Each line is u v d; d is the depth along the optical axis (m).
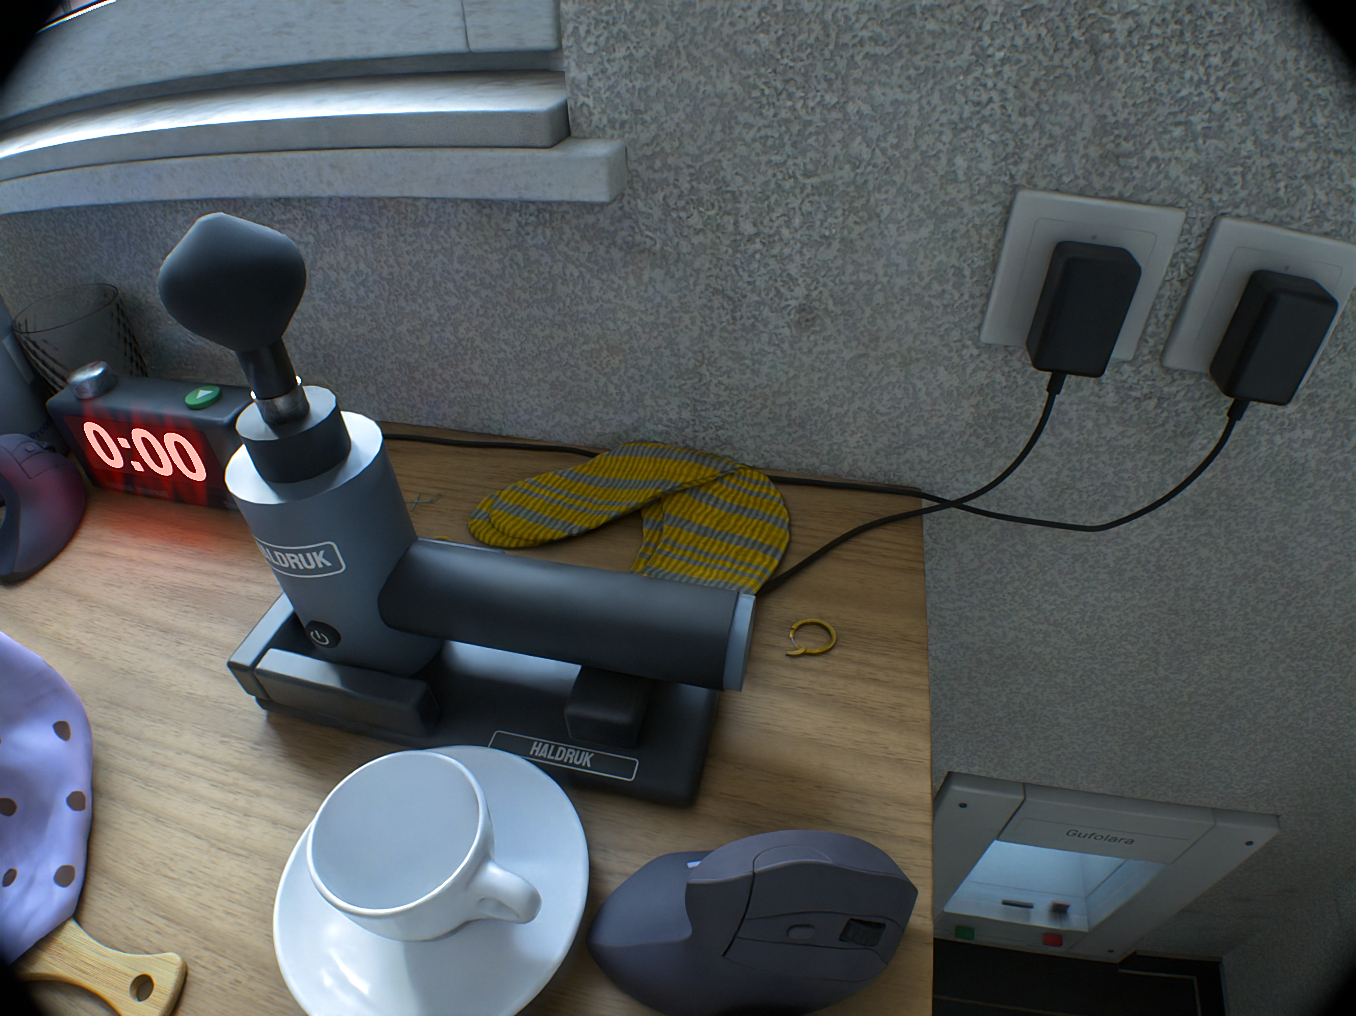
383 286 0.446
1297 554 0.423
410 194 0.369
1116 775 0.618
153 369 0.545
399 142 0.355
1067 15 0.275
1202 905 0.756
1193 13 0.260
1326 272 0.305
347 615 0.292
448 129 0.346
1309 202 0.294
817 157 0.341
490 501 0.441
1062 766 0.625
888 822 0.289
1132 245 0.324
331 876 0.224
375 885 0.245
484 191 0.359
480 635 0.290
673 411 0.462
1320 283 0.309
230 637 0.365
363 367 0.495
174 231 0.450
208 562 0.409
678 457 0.437
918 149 0.328
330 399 0.264
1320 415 0.361
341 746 0.317
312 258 0.443
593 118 0.352
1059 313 0.327
